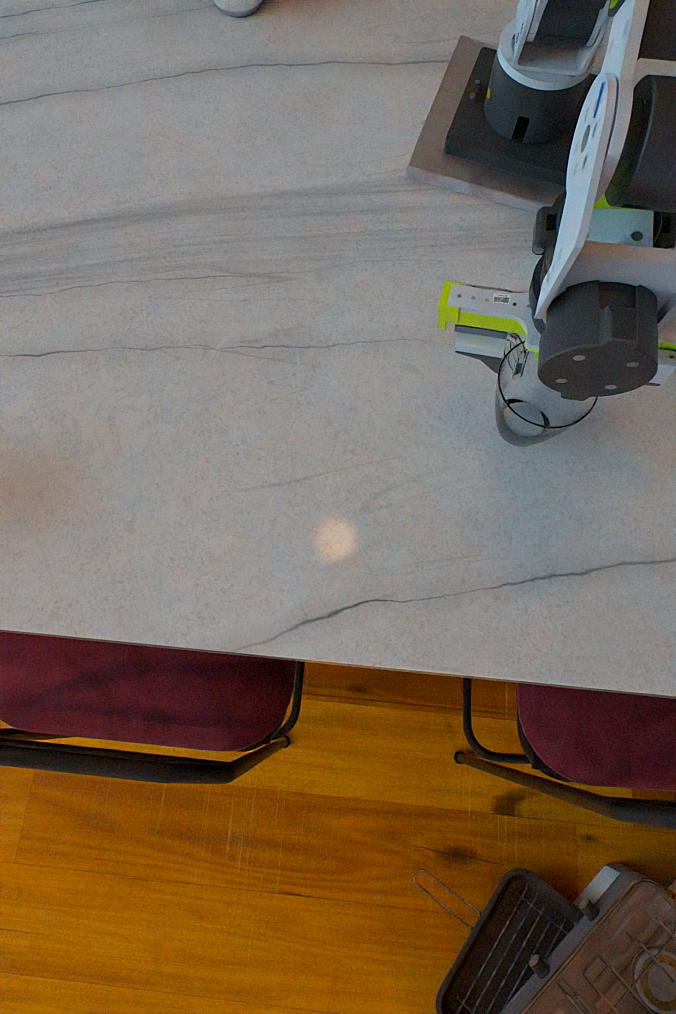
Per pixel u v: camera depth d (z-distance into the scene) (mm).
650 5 284
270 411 611
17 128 726
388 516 576
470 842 1260
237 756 1315
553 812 1274
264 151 710
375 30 765
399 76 742
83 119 729
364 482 587
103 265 666
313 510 579
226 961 1204
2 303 653
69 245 674
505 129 664
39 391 621
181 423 608
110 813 1286
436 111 703
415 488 584
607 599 550
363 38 762
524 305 462
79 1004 1186
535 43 613
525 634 542
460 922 1218
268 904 1232
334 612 550
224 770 589
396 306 645
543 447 595
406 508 579
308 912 1227
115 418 611
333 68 747
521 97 625
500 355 498
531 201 664
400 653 539
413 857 1253
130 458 598
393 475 589
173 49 761
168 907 1233
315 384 619
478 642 541
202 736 733
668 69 739
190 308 648
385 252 666
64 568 566
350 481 587
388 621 547
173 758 649
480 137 671
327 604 553
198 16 777
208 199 690
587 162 305
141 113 730
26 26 776
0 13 784
